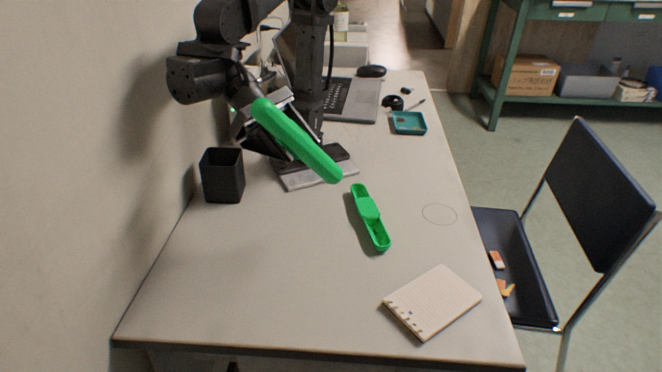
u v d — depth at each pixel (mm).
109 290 605
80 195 528
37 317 467
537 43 3003
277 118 584
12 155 420
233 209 861
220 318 640
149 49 684
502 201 2103
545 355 1399
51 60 467
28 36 433
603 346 1434
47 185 470
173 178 802
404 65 3787
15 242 430
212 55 607
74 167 514
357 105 1268
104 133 571
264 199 892
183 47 612
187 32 834
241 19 634
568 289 1637
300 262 741
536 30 2954
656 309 1570
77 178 520
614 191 911
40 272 467
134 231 666
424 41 4434
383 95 1377
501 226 1268
